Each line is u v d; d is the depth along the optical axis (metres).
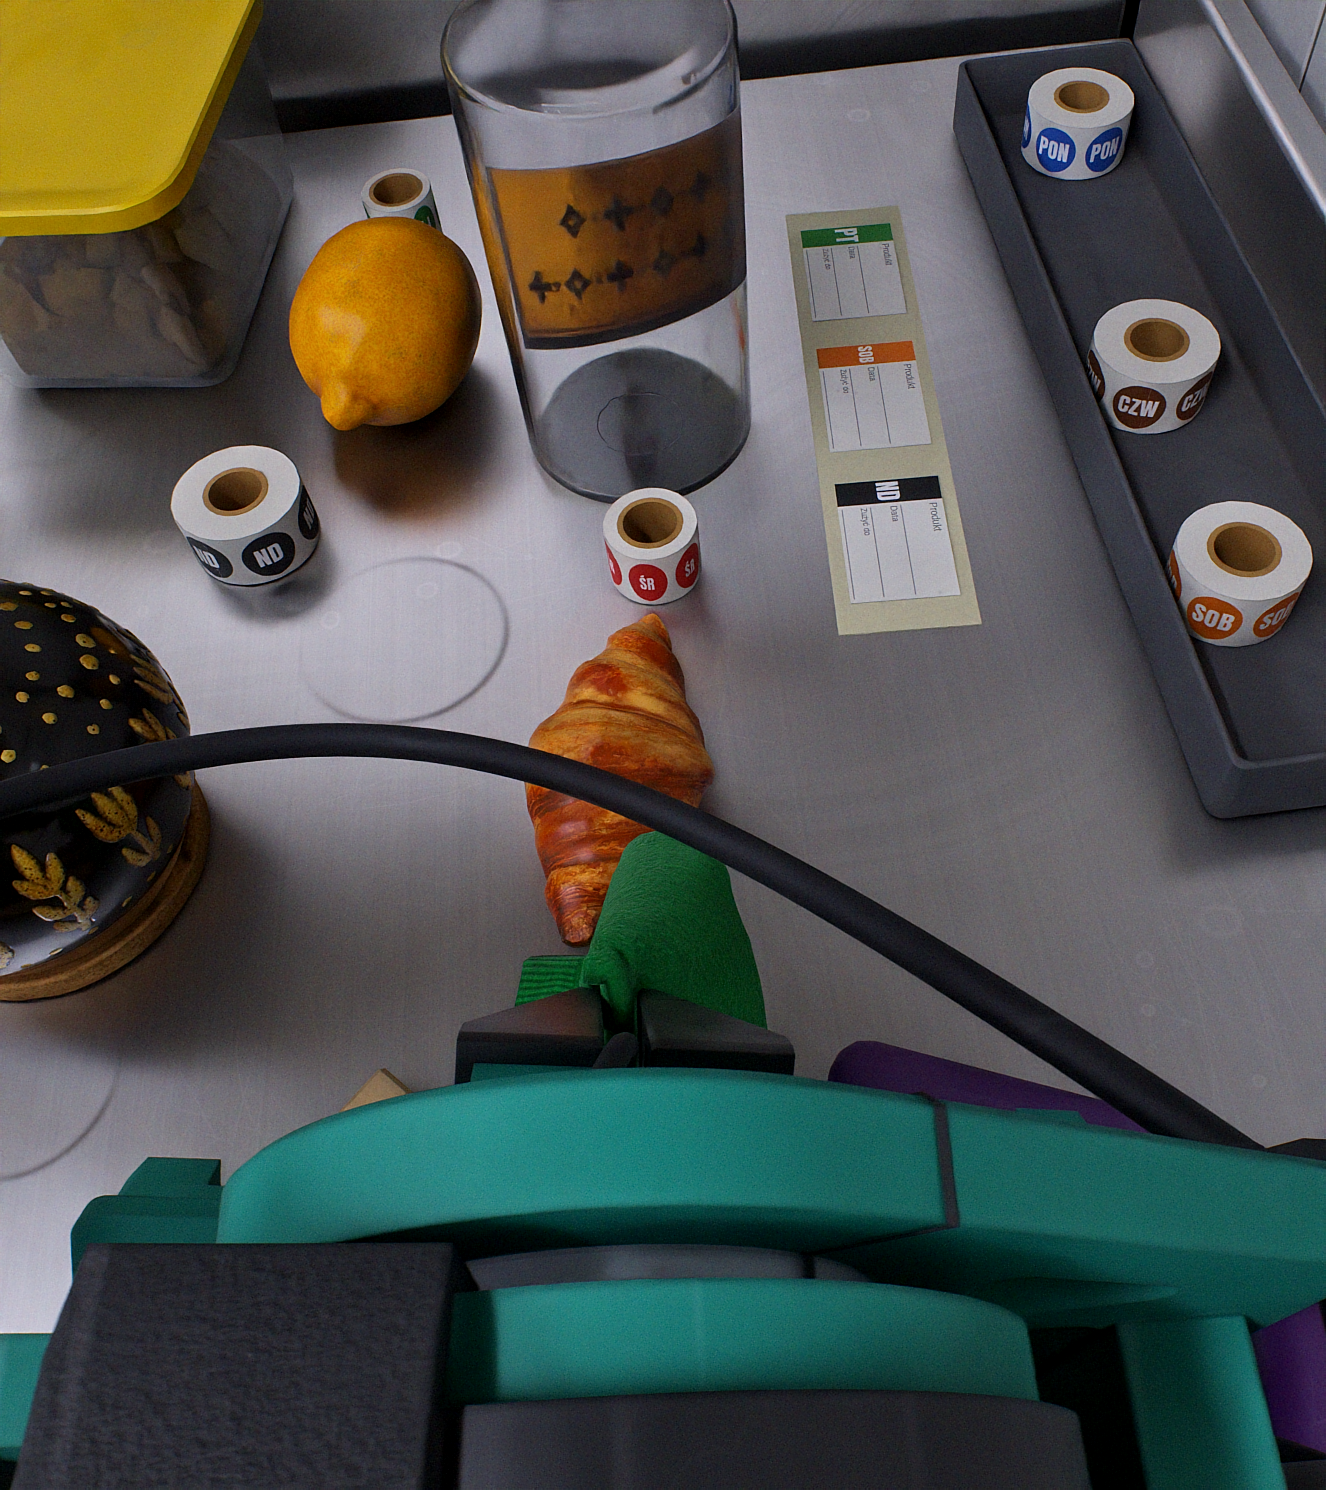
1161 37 0.673
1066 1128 0.080
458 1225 0.066
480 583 0.537
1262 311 0.548
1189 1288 0.091
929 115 0.683
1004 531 0.535
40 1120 0.429
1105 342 0.544
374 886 0.467
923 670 0.502
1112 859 0.455
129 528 0.564
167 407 0.602
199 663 0.524
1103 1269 0.084
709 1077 0.069
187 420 0.597
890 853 0.461
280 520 0.525
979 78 0.654
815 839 0.466
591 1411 0.058
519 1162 0.067
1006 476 0.551
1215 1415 0.098
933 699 0.494
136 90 0.557
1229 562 0.505
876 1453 0.060
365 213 0.668
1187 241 0.611
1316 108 0.598
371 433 0.586
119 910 0.425
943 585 0.521
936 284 0.615
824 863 0.461
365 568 0.545
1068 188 0.641
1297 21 0.604
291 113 0.721
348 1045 0.436
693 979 0.316
